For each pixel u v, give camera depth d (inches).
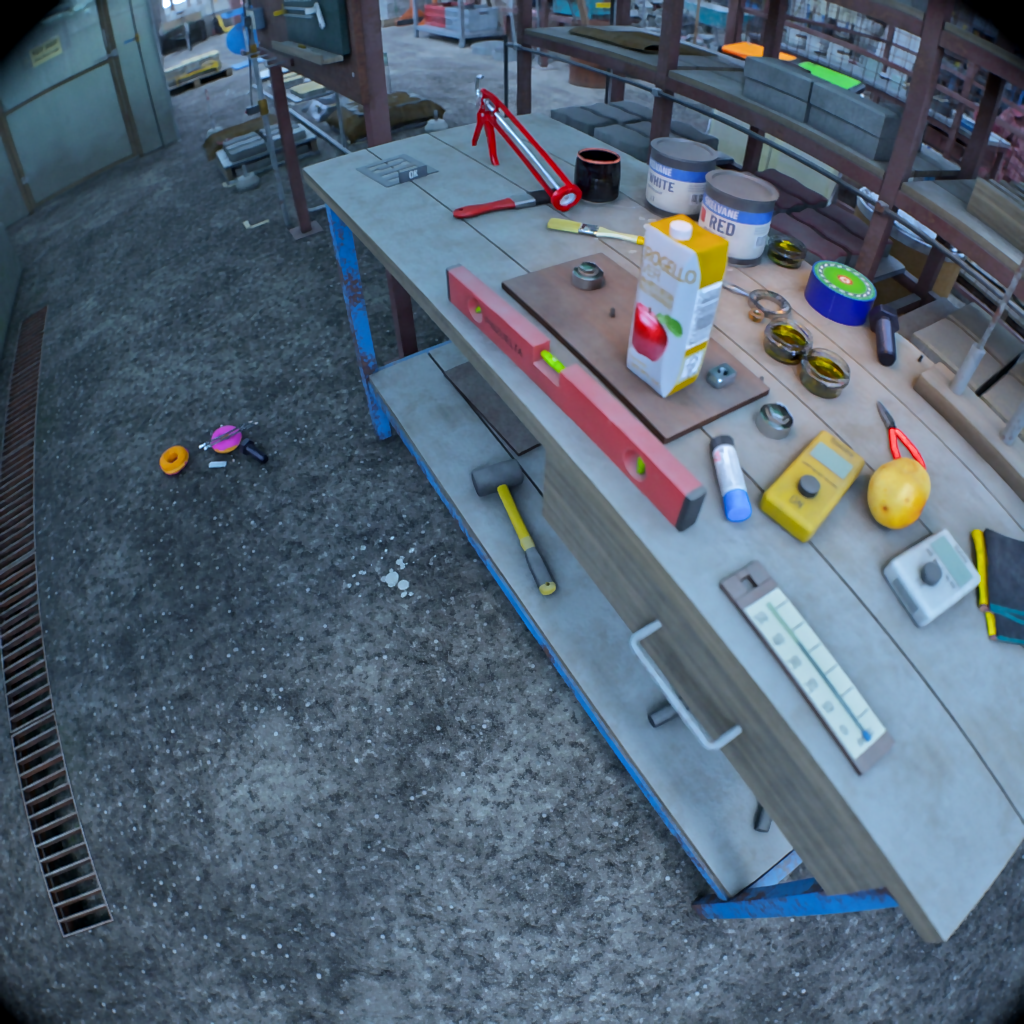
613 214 37.30
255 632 57.00
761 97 45.13
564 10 169.07
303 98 159.20
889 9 27.20
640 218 37.06
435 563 61.52
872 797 17.08
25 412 77.93
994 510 23.82
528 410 26.80
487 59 183.42
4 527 64.68
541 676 54.94
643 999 38.48
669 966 40.04
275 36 59.74
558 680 54.72
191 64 195.68
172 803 46.84
